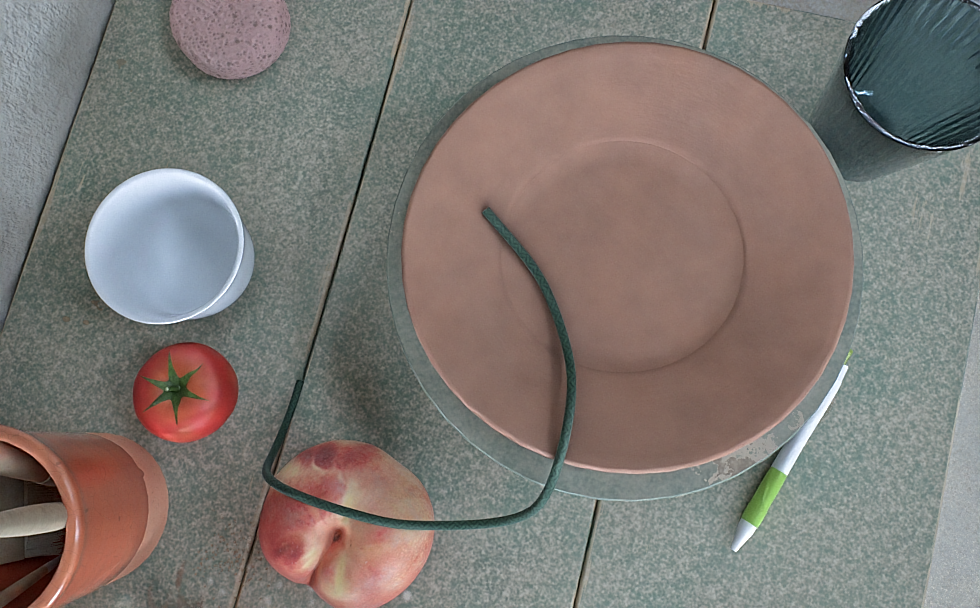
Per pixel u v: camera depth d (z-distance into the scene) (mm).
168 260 531
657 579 497
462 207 430
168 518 515
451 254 425
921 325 514
